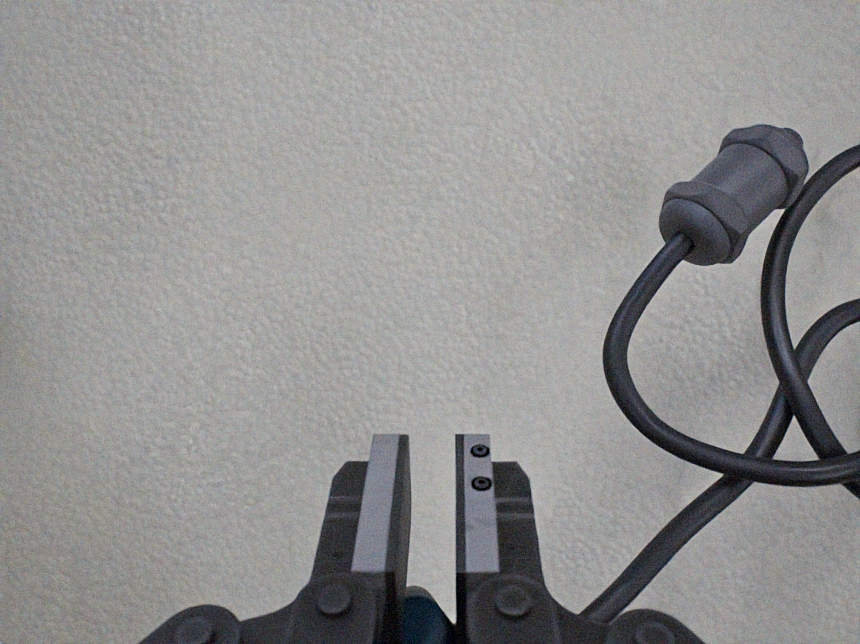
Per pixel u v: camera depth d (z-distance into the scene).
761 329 0.227
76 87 0.223
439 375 0.228
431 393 0.228
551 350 0.227
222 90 0.223
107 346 0.228
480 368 0.228
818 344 0.166
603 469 0.229
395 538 0.116
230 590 0.232
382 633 0.106
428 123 0.223
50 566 0.232
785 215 0.175
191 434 0.229
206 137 0.224
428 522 0.230
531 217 0.225
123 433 0.229
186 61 0.223
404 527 0.130
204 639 0.097
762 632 0.232
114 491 0.230
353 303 0.227
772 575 0.231
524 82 0.223
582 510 0.230
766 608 0.232
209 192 0.225
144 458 0.229
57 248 0.226
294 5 0.222
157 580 0.232
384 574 0.110
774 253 0.171
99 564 0.231
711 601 0.232
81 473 0.230
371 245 0.226
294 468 0.230
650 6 0.221
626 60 0.222
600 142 0.224
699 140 0.223
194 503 0.230
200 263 0.226
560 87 0.223
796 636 0.232
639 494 0.230
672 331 0.227
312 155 0.224
